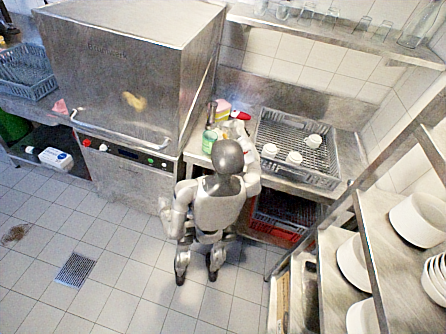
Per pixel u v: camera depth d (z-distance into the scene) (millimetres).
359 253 910
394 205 844
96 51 969
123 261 1682
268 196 1888
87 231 1796
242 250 1858
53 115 1392
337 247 1042
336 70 1476
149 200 1680
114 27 910
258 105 1773
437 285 588
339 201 967
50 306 1446
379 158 788
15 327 1357
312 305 1156
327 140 1568
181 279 1603
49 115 1396
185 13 1159
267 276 1649
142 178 1511
